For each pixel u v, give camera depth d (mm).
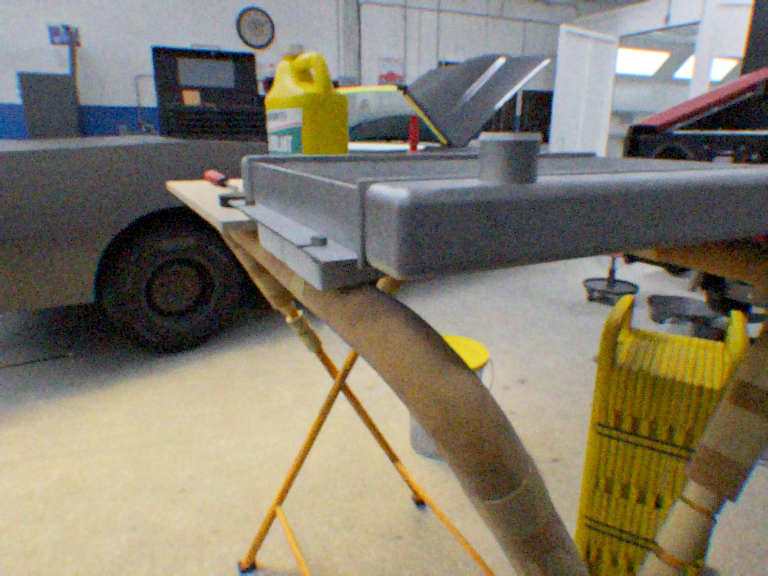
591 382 2575
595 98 7399
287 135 910
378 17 7464
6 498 1737
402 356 396
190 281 2918
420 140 4560
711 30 5150
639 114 9074
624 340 1249
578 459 1968
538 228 391
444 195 350
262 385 2519
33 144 2649
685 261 781
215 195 1017
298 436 2101
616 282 3910
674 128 2343
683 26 6615
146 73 6390
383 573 1454
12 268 2255
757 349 648
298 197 535
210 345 2981
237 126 6461
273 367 2710
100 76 6193
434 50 7964
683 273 4591
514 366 2744
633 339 1268
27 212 2253
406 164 717
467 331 3219
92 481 1824
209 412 2274
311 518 1658
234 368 2696
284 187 577
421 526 1628
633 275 4514
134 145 2533
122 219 2499
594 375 2649
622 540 1178
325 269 471
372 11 7406
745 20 5118
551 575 452
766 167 593
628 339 1260
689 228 468
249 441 2065
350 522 1642
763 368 634
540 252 397
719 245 736
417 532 1603
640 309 3645
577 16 8896
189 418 2226
